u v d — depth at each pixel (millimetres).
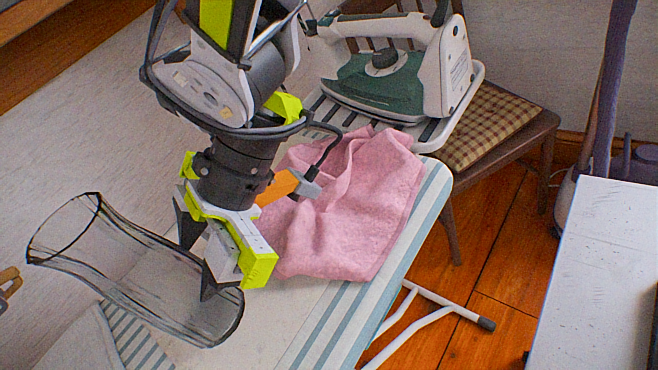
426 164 434
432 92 443
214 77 204
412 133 502
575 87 1066
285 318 368
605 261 309
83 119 574
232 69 193
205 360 371
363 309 344
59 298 616
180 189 363
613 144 1119
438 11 392
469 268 1180
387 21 439
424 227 386
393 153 435
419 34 420
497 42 1098
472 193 1364
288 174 367
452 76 433
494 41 1102
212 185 297
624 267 301
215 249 289
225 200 300
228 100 215
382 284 354
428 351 1064
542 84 1121
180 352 389
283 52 243
